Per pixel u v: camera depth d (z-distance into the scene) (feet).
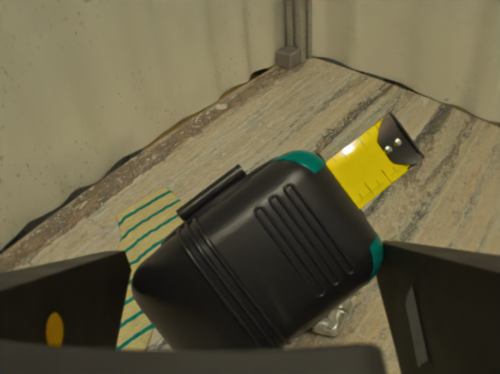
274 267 0.365
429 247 0.342
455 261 0.249
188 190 2.031
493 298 0.201
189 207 0.412
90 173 2.077
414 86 2.536
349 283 0.368
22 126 1.672
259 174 0.388
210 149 2.247
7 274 0.253
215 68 2.468
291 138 2.263
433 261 0.284
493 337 0.198
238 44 2.524
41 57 1.591
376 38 2.532
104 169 2.151
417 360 0.304
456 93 2.356
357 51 2.675
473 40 2.080
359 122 2.330
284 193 0.368
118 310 0.392
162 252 0.384
